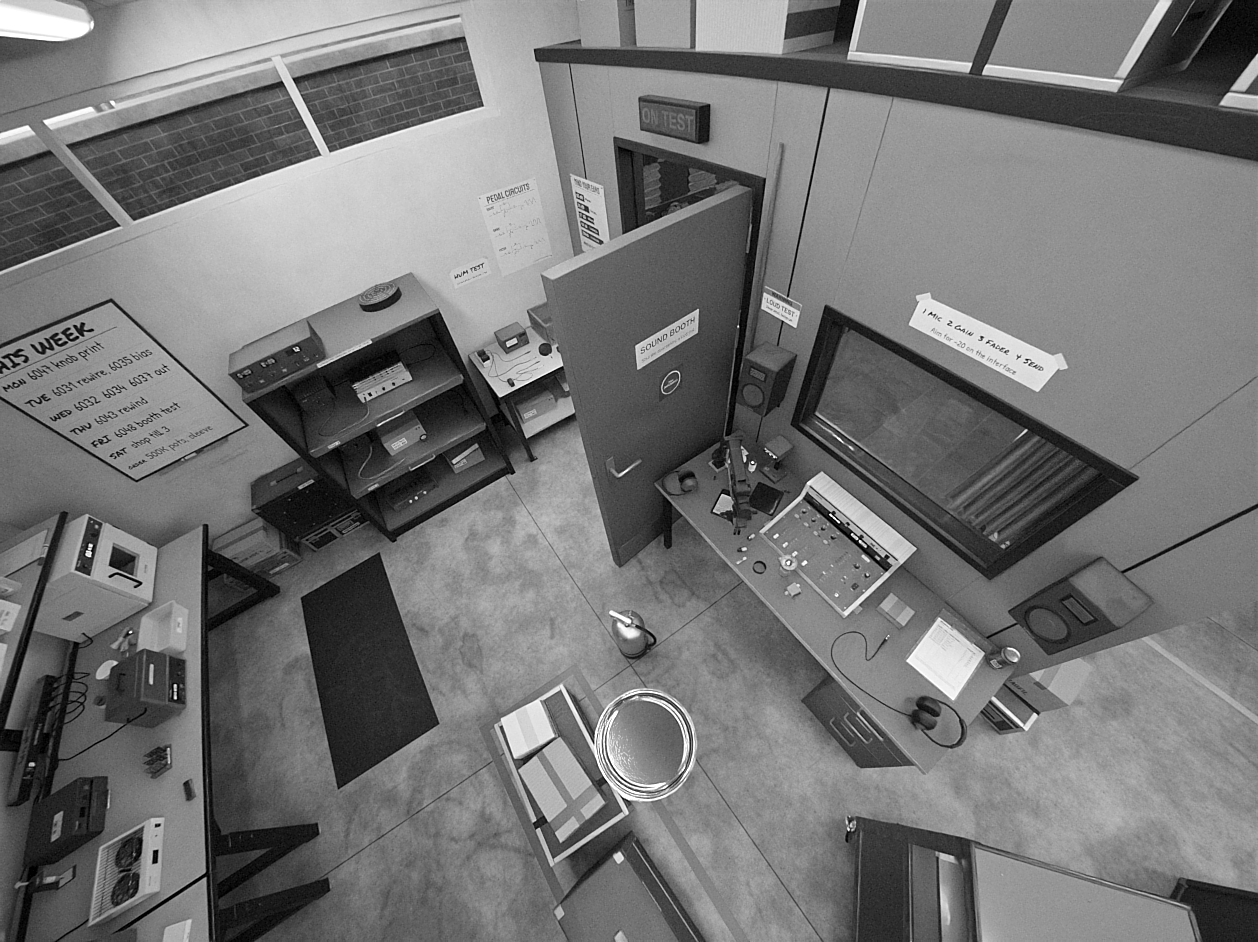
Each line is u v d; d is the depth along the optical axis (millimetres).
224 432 2522
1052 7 719
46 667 1949
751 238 1674
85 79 1414
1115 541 1087
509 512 3222
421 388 2570
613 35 1733
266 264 2137
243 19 1548
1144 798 1759
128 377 2061
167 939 1265
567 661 2512
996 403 1193
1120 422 958
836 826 1877
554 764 1787
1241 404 764
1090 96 729
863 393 3586
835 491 1932
